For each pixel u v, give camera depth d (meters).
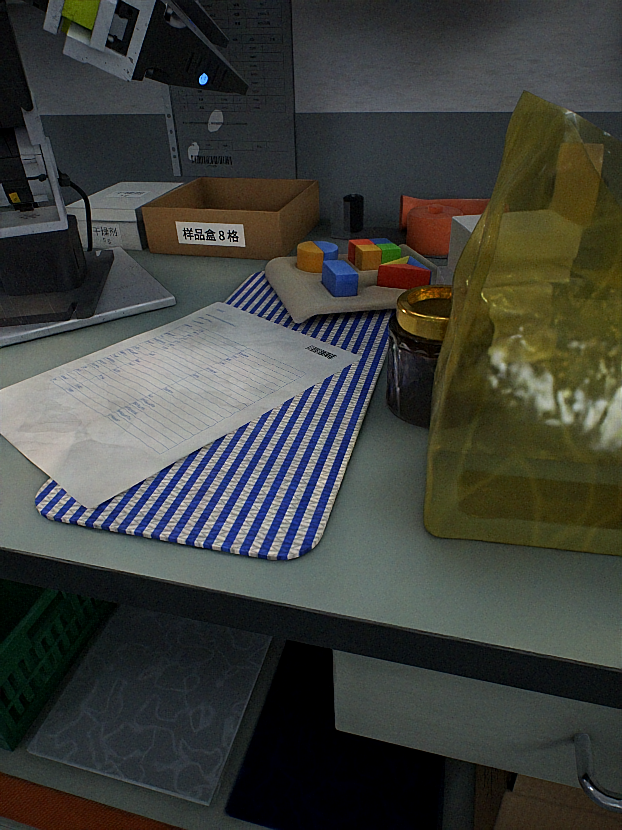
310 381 0.514
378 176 0.962
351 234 0.878
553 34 0.801
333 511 0.382
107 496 0.393
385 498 0.390
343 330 0.598
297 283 0.656
